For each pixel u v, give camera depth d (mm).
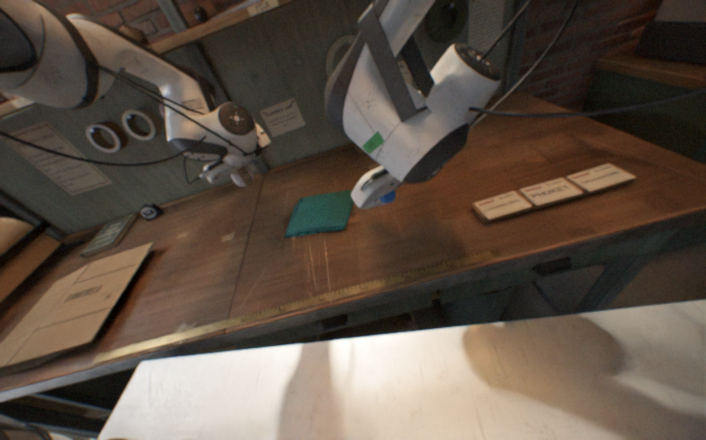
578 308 944
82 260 1031
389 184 467
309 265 660
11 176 1039
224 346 1070
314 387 439
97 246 1035
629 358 353
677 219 492
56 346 655
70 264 1036
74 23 318
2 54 256
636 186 558
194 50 818
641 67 900
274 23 814
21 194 1095
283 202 919
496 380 376
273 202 939
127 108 925
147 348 613
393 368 426
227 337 594
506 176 693
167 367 549
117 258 890
